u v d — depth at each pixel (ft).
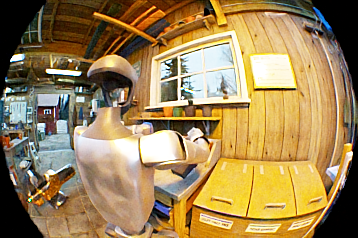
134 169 0.589
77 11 1.730
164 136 0.735
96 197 0.594
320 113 1.096
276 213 0.702
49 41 1.928
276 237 0.493
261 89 2.197
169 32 3.340
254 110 2.338
